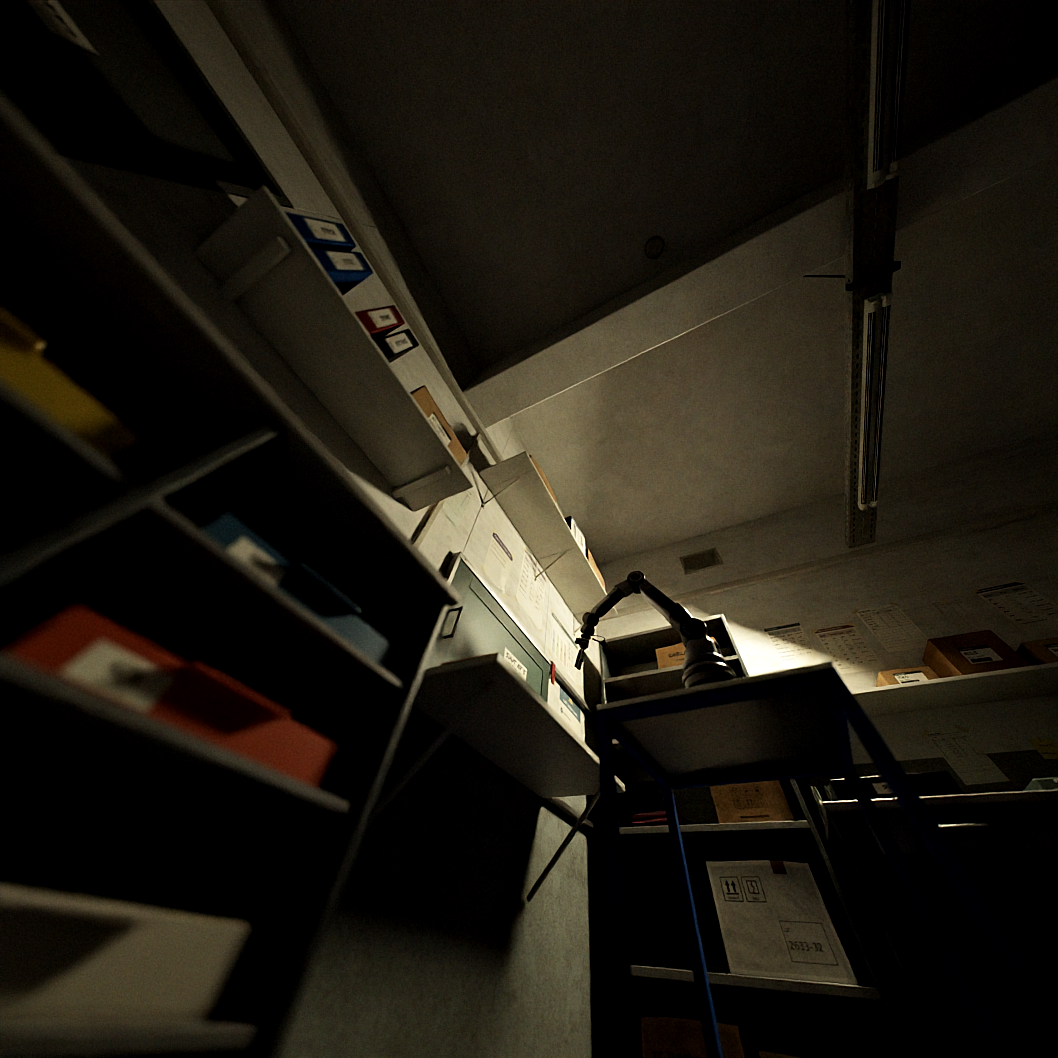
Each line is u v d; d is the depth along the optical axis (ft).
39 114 2.336
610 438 9.045
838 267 6.658
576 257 6.842
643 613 9.442
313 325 3.036
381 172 6.299
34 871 1.357
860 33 3.744
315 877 1.294
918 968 2.967
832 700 2.615
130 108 2.903
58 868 1.404
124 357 1.507
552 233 6.647
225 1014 1.091
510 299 7.342
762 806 4.852
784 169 5.929
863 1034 3.859
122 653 1.049
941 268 6.563
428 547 4.247
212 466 1.338
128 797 1.467
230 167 3.649
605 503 10.269
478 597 4.725
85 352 1.506
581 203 6.364
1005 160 4.410
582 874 4.962
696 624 4.158
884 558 7.679
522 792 4.337
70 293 1.370
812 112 5.532
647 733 3.364
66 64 2.580
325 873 1.288
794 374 7.832
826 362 7.644
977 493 7.847
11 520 1.248
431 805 3.101
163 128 3.111
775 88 5.413
